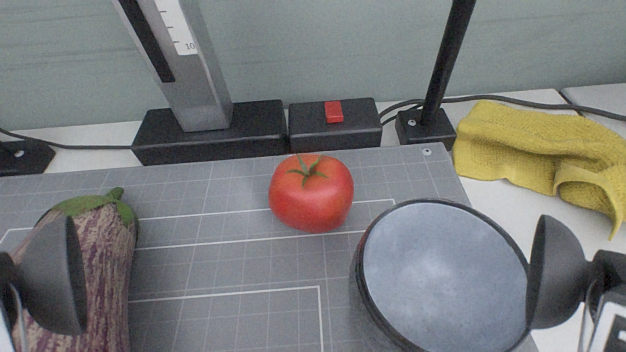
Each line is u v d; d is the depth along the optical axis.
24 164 0.290
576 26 0.312
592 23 0.310
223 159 0.282
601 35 0.321
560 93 0.363
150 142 0.267
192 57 0.215
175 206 0.251
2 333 0.068
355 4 0.280
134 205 0.254
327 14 0.286
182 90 0.236
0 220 0.251
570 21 0.307
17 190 0.271
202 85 0.234
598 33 0.319
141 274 0.215
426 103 0.276
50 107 0.348
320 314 0.192
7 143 0.306
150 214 0.247
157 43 0.205
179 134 0.271
